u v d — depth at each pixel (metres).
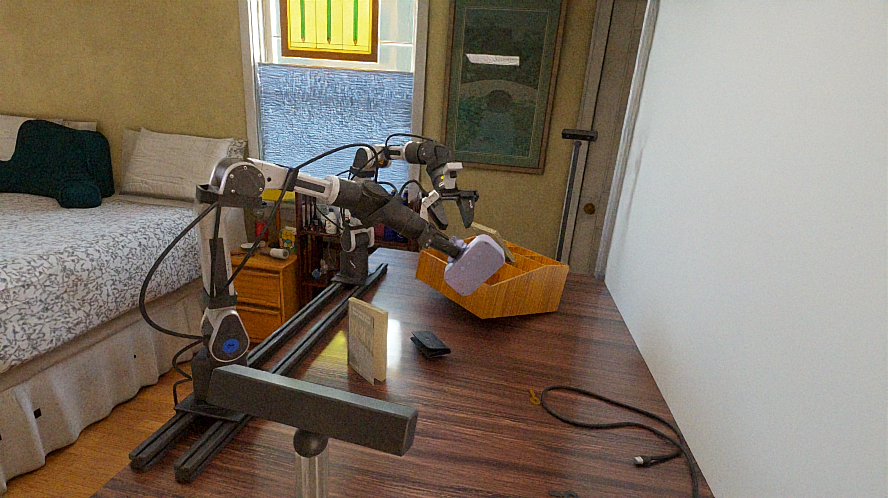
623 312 1.310
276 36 2.523
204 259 0.672
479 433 0.780
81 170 2.252
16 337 1.414
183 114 2.633
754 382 0.615
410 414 0.305
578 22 2.117
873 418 0.419
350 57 2.319
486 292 1.097
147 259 1.901
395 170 2.524
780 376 0.562
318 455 0.331
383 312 0.864
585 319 1.279
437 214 0.940
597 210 2.370
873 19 0.482
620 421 0.842
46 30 2.628
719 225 0.777
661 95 1.207
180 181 2.349
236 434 0.732
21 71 2.742
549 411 0.849
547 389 0.915
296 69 2.455
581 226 2.410
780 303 0.580
